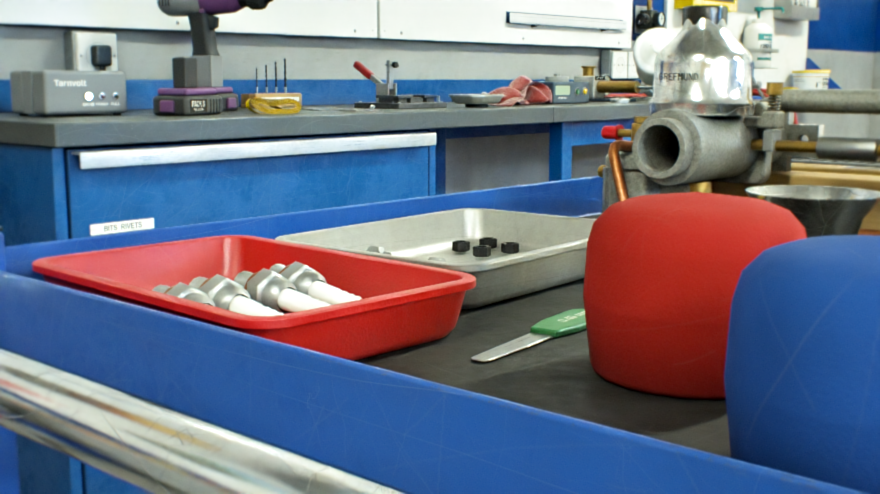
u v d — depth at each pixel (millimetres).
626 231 423
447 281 525
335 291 548
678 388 417
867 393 286
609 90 2926
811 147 732
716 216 413
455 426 312
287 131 1826
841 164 896
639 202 439
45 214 1576
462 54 2897
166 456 255
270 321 424
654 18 3468
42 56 2008
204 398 397
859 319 287
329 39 2535
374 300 460
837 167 870
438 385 316
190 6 2005
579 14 3227
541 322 532
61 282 538
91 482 1648
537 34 3083
